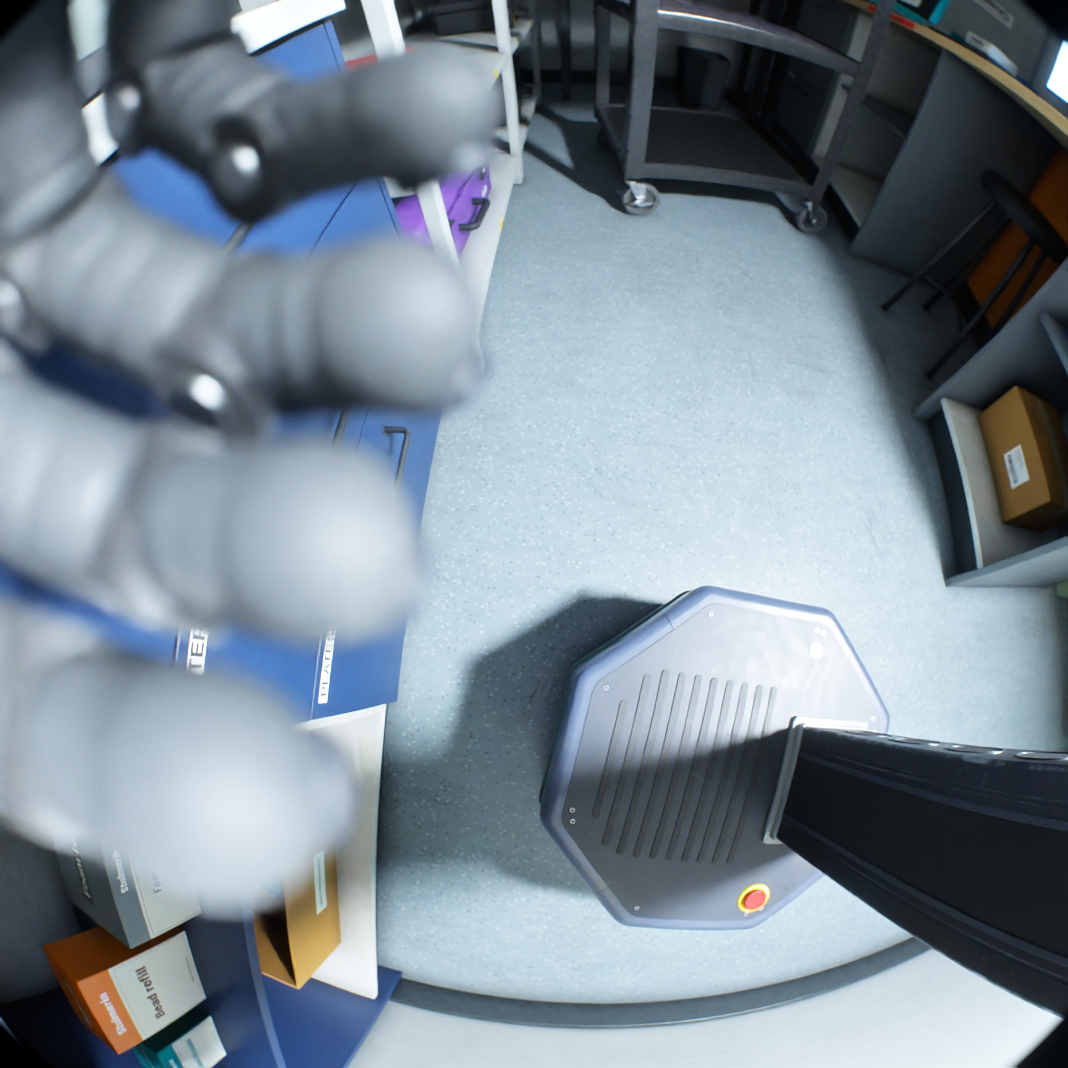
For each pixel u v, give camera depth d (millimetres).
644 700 501
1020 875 83
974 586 709
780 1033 334
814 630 508
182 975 201
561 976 563
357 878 553
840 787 337
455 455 893
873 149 935
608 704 505
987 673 650
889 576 752
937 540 761
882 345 928
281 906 527
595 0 641
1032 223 328
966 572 698
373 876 560
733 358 926
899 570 753
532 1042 416
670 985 534
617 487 849
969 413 726
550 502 849
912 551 761
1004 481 631
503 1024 466
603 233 1081
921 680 677
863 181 1049
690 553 802
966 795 172
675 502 833
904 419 857
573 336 966
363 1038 348
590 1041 417
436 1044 385
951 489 764
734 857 427
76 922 214
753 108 995
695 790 463
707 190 1151
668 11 455
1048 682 596
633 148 865
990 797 148
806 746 436
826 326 950
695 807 456
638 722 494
